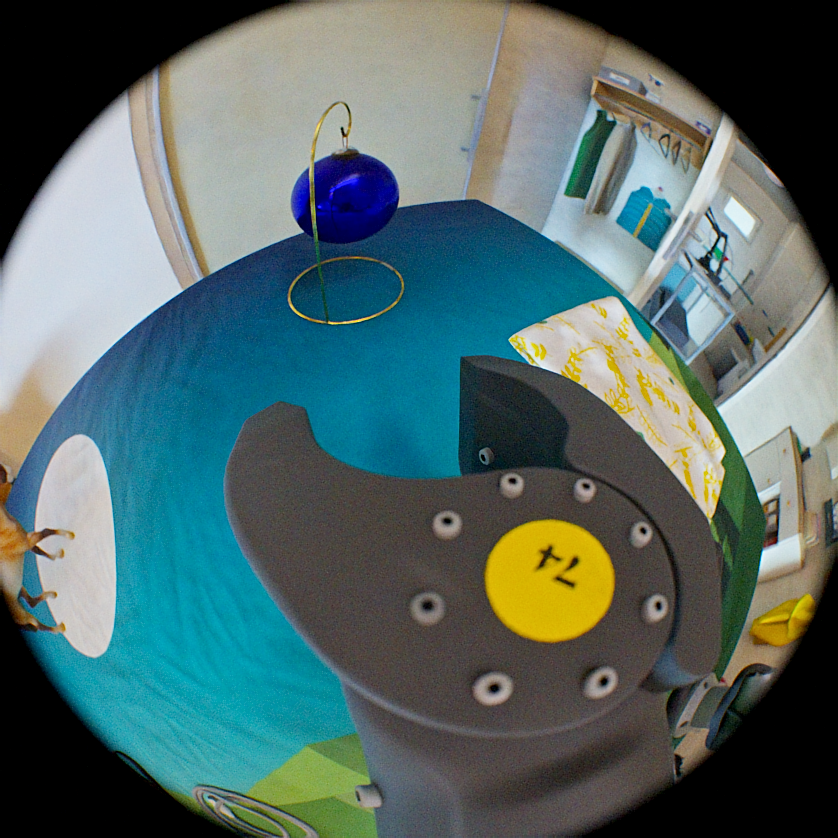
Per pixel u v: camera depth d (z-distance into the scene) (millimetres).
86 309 316
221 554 158
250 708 104
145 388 206
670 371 303
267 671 125
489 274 328
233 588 149
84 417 177
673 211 736
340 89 313
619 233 1156
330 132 440
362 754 98
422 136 586
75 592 89
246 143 335
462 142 669
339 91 319
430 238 359
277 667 128
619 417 56
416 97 424
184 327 246
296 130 382
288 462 54
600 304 308
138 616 113
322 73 238
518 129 711
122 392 200
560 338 266
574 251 1519
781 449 563
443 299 291
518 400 80
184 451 187
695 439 239
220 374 222
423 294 291
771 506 532
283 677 125
